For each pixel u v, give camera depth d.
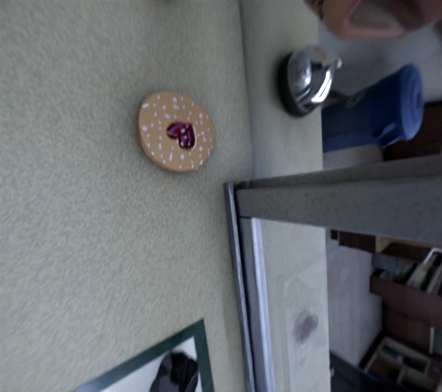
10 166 0.110
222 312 0.206
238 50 0.197
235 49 0.194
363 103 1.458
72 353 0.132
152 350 0.163
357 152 2.512
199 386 0.194
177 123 0.152
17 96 0.109
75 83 0.124
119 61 0.137
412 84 1.282
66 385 0.131
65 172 0.124
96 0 0.127
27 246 0.116
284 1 0.231
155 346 0.165
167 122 0.145
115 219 0.142
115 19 0.134
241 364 0.227
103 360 0.143
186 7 0.163
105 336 0.143
